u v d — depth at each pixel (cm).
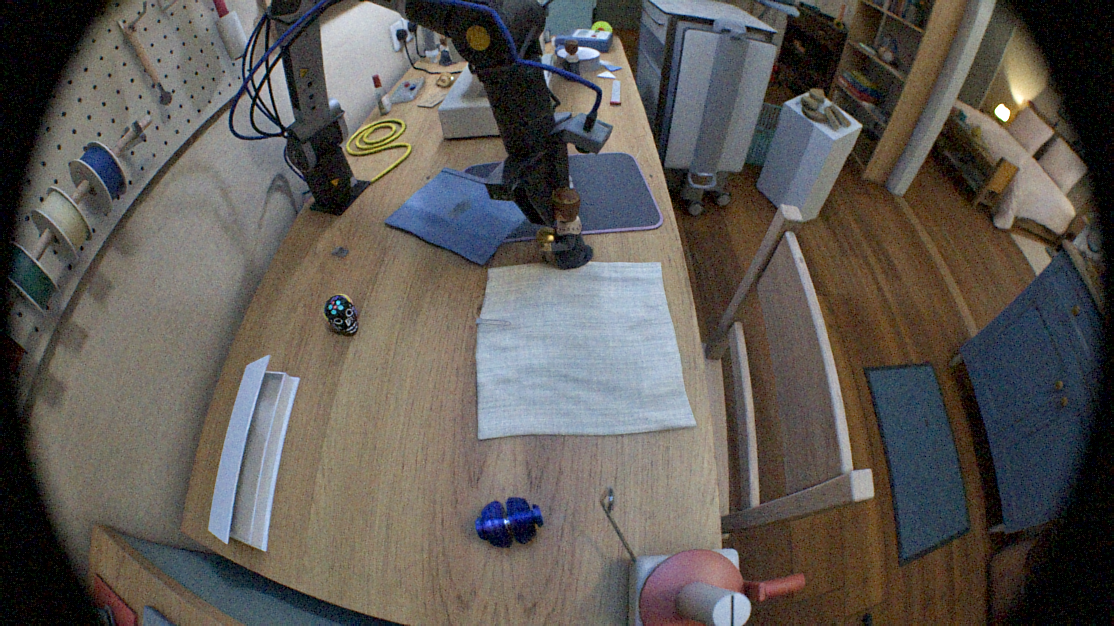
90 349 19.8
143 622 10.7
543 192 39.7
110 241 22.3
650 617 22.7
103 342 21.8
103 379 21.4
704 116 120.5
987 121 202.9
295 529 30.6
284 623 20.7
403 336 44.2
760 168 189.5
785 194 161.0
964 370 113.3
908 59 137.6
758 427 110.9
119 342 24.3
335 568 28.8
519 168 34.7
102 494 18.0
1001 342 82.3
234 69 35.5
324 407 38.9
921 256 154.1
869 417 108.3
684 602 21.6
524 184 36.4
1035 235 181.4
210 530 26.2
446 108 62.3
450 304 46.6
